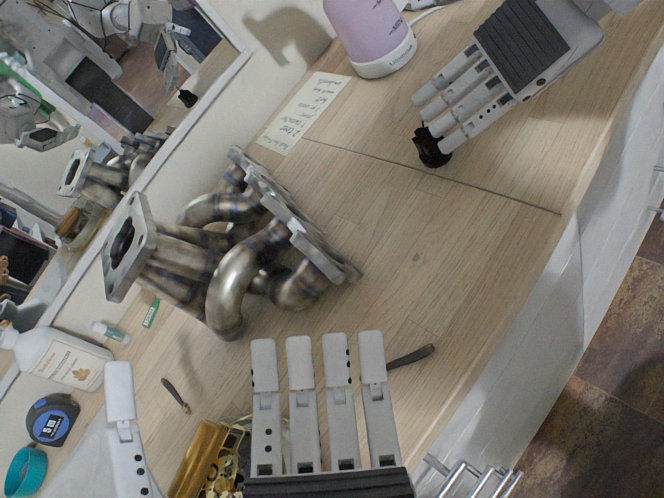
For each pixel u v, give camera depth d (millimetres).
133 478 157
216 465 368
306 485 165
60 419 578
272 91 703
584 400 959
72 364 560
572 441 929
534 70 307
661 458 819
